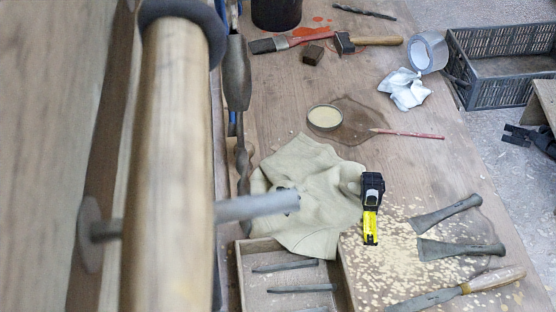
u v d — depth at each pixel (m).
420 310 0.997
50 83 0.157
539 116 2.504
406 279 1.039
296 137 1.297
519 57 2.888
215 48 0.226
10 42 0.131
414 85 1.357
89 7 0.209
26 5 0.143
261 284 1.029
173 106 0.179
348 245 1.094
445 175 1.214
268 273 1.044
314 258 1.065
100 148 0.209
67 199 0.165
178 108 0.178
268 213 0.179
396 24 1.612
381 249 1.086
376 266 1.061
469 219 1.132
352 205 1.146
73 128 0.176
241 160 0.726
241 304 0.958
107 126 0.223
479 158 1.246
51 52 0.160
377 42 1.515
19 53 0.136
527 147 2.440
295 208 0.178
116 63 0.250
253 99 1.398
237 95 0.687
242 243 1.045
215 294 0.363
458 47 2.640
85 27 0.201
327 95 1.403
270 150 1.275
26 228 0.132
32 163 0.139
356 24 1.616
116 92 0.246
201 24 0.217
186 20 0.216
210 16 0.216
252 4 1.578
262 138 1.302
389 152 1.264
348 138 1.296
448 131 1.307
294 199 0.177
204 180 0.166
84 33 0.199
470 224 1.123
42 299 0.139
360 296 1.018
